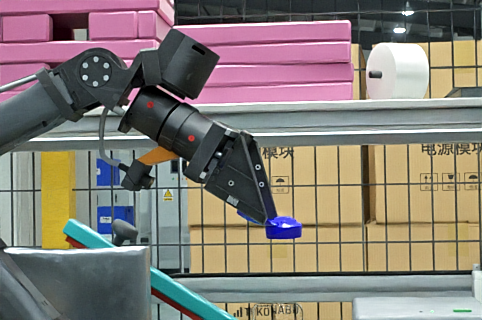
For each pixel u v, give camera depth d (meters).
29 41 1.531
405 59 1.530
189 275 1.731
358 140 1.689
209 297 1.704
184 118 1.181
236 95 1.500
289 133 1.477
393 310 1.416
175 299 1.528
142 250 1.396
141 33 1.514
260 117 1.475
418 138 1.681
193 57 1.184
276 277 1.719
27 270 1.407
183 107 1.191
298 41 1.496
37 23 1.527
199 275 1.729
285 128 1.477
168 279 1.532
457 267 1.768
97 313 1.398
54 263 1.406
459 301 1.510
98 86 1.181
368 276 1.707
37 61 1.529
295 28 1.495
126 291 1.393
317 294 1.689
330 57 1.487
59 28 1.663
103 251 1.402
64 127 1.499
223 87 1.503
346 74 1.491
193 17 1.813
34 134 1.216
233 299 1.700
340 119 1.466
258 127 1.478
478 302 1.493
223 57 1.504
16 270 1.221
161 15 1.564
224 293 1.702
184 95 1.227
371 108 1.446
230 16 1.807
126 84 1.179
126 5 1.518
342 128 1.469
